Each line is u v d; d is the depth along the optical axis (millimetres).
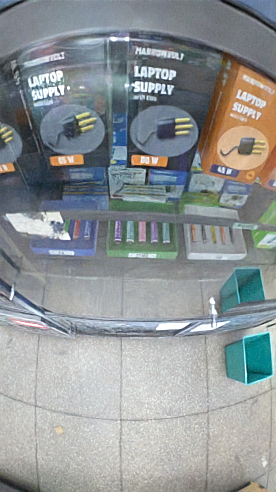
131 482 792
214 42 59
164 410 990
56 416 921
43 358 1052
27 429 852
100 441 891
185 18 53
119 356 1105
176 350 1137
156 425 952
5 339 1059
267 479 719
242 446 869
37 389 970
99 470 811
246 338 938
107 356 1100
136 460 856
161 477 811
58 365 1048
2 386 931
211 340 1166
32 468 743
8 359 1011
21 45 54
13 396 921
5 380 952
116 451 873
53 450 827
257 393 1015
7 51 54
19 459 749
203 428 942
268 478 721
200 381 1063
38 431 861
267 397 997
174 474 819
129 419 960
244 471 785
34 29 51
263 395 1005
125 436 916
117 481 789
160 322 620
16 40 52
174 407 998
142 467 838
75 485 746
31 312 586
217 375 1077
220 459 846
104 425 934
